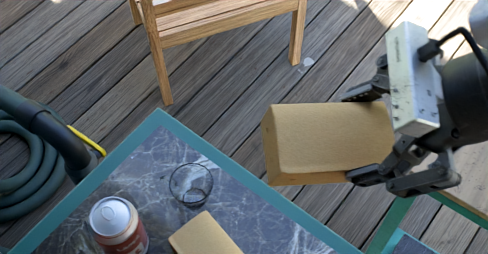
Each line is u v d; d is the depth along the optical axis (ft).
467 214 2.930
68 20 7.994
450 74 1.480
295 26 6.915
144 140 3.054
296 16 6.761
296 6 6.584
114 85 7.451
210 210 2.836
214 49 7.729
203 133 7.070
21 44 7.776
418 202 6.580
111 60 7.636
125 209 2.414
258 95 7.344
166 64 7.598
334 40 7.826
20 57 7.658
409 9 8.105
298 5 6.570
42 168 6.628
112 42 7.791
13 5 8.139
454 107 1.458
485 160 2.977
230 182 2.915
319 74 7.515
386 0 8.191
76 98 7.321
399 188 1.575
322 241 2.764
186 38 6.324
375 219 6.470
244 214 2.825
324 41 7.803
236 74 7.517
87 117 7.170
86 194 2.891
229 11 6.355
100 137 7.020
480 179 2.921
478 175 2.932
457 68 1.474
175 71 7.546
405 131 1.401
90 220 2.379
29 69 7.555
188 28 6.203
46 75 7.504
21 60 7.632
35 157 6.702
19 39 7.821
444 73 1.498
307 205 6.560
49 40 7.809
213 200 2.863
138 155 2.995
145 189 2.894
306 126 1.725
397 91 1.424
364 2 8.172
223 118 7.164
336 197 6.612
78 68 7.564
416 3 8.164
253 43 7.786
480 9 1.326
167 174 2.938
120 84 7.431
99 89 7.393
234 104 7.272
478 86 1.414
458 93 1.448
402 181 1.575
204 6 6.360
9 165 6.824
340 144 1.729
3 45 7.767
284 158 1.679
